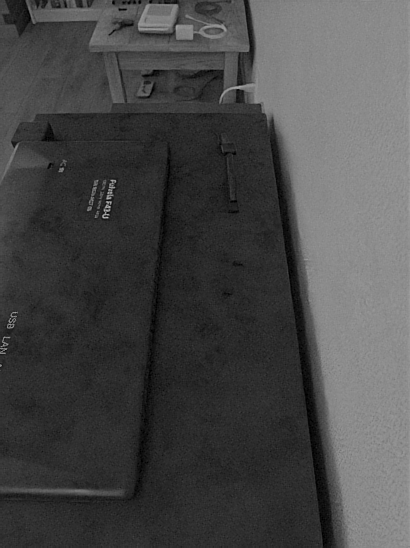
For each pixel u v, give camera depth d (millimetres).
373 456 381
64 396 492
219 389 536
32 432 467
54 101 1898
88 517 449
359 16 418
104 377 507
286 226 829
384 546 351
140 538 438
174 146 833
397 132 337
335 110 505
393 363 344
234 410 520
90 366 515
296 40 727
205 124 878
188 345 573
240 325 592
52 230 649
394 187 343
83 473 442
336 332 501
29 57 2156
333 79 511
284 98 849
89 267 606
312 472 477
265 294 623
